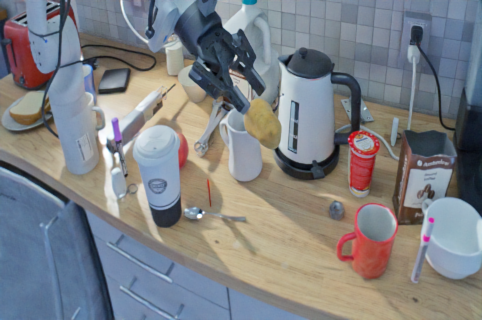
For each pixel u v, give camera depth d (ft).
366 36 3.422
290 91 2.644
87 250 2.934
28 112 3.123
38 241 3.053
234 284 2.048
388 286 1.929
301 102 2.604
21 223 3.078
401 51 3.195
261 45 3.507
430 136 2.327
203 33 1.858
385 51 3.393
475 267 1.817
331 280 1.998
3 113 3.264
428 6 3.131
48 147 2.899
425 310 1.801
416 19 3.068
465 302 1.843
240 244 2.232
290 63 2.693
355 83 2.608
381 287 1.928
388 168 2.783
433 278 1.945
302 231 2.316
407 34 3.133
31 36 2.295
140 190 2.593
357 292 1.915
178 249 2.179
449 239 2.131
